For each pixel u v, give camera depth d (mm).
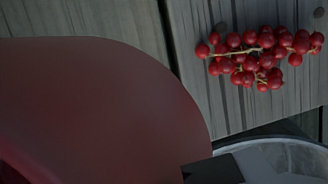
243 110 390
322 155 722
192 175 90
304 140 586
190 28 339
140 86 123
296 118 896
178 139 119
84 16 315
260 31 346
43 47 115
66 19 313
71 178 72
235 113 389
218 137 398
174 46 346
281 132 608
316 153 749
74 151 77
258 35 348
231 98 380
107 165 82
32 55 104
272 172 83
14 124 73
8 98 79
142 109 112
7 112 75
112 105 102
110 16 320
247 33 336
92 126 88
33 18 307
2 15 301
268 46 334
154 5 324
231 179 85
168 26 344
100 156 82
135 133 100
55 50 115
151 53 342
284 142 578
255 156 91
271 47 355
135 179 86
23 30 309
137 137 99
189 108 147
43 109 82
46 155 71
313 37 348
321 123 925
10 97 80
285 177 80
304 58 378
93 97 99
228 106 384
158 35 336
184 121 133
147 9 324
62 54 114
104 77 113
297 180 77
